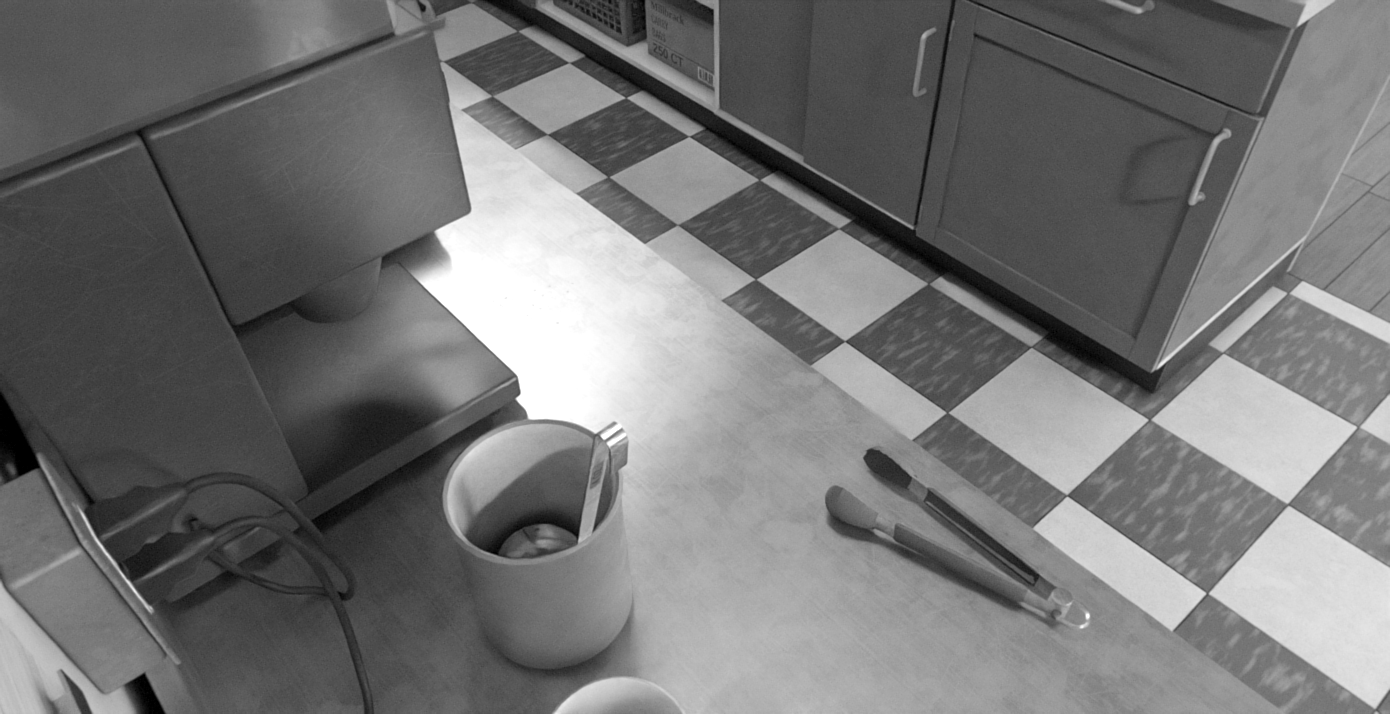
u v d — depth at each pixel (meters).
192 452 0.773
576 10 3.252
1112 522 1.978
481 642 0.819
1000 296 2.425
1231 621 1.818
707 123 3.016
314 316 0.892
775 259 2.581
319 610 0.845
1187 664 0.784
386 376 0.980
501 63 3.343
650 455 0.951
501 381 0.970
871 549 0.869
